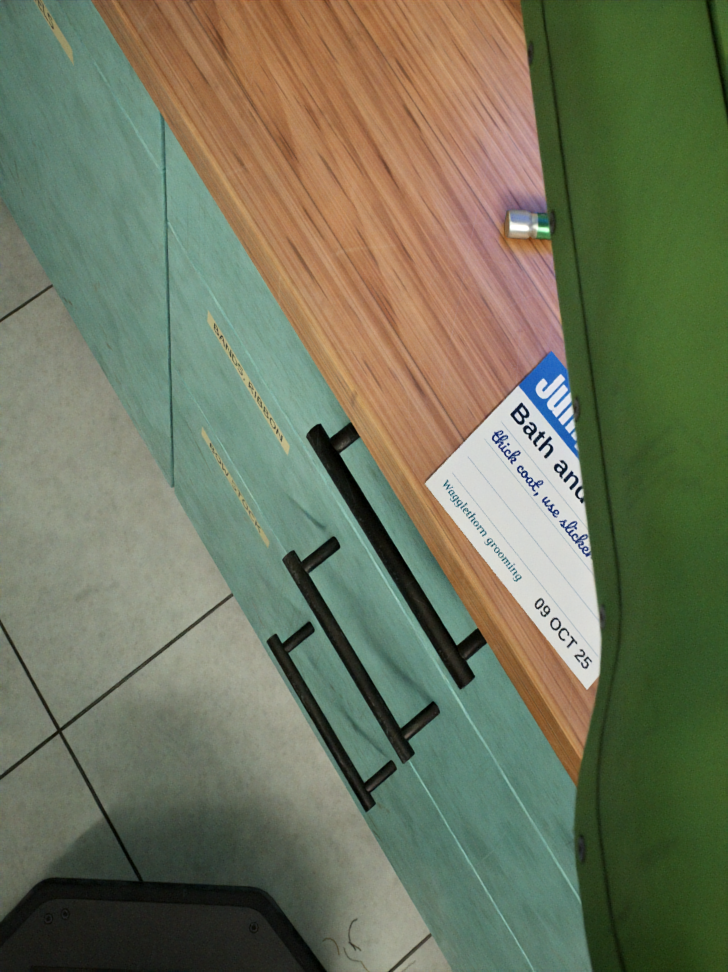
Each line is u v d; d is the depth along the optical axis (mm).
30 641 1564
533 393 732
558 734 696
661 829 210
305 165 754
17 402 1640
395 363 728
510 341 740
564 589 704
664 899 208
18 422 1633
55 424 1638
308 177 752
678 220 243
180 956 1253
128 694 1562
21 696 1546
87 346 1670
